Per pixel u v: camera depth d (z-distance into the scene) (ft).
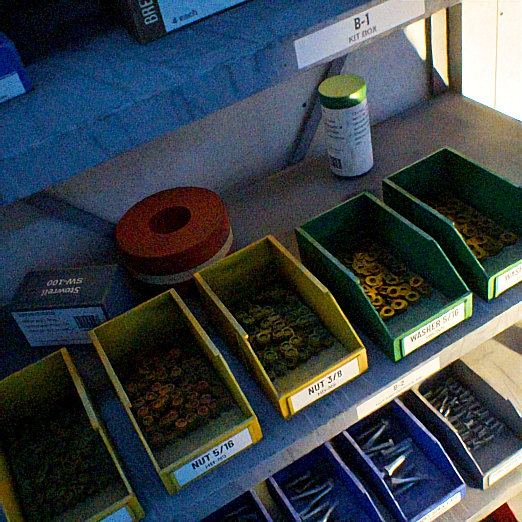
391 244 2.754
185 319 2.561
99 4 1.899
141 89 1.395
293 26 1.488
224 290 2.685
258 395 2.390
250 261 2.677
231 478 2.156
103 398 2.528
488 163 3.164
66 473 2.259
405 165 3.289
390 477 3.462
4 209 2.917
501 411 3.515
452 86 3.751
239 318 2.595
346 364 2.276
